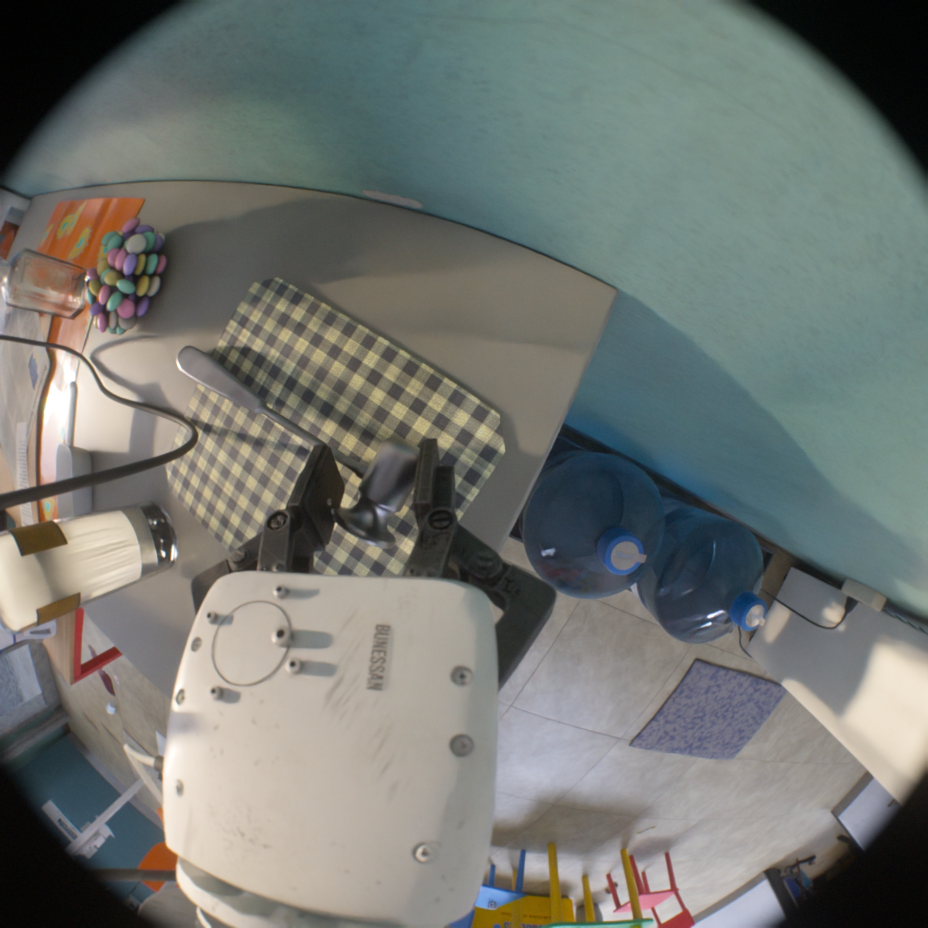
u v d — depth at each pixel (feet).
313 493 0.476
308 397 0.624
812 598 2.449
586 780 3.463
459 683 0.269
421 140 0.373
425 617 0.311
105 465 0.707
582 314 0.574
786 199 0.196
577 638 3.304
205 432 0.653
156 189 0.627
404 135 0.369
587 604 3.265
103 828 1.996
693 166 0.236
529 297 0.580
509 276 0.580
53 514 0.764
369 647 0.285
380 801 0.189
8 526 3.564
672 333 0.617
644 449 2.083
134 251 0.520
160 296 0.648
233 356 0.633
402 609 0.317
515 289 0.581
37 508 0.760
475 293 0.588
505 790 3.571
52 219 0.689
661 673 3.257
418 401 0.607
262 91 0.287
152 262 0.567
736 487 1.597
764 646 2.796
